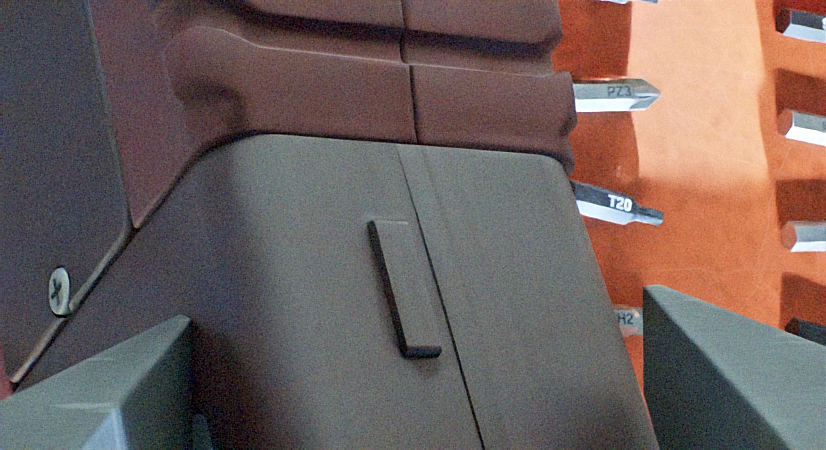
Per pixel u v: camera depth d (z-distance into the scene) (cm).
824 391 12.5
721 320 14.4
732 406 12.9
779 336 13.9
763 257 44.5
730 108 44.8
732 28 45.3
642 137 43.5
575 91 41.9
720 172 44.3
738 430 12.8
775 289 44.5
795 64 46.0
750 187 44.7
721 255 43.9
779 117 45.2
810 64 46.2
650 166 43.4
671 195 43.6
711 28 45.0
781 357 13.4
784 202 45.1
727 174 44.4
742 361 13.3
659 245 43.1
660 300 15.2
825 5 46.8
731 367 13.2
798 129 44.8
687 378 14.3
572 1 43.2
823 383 12.7
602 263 42.3
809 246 44.4
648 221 42.6
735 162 44.6
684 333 14.2
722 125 44.6
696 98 44.4
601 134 42.9
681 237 43.5
